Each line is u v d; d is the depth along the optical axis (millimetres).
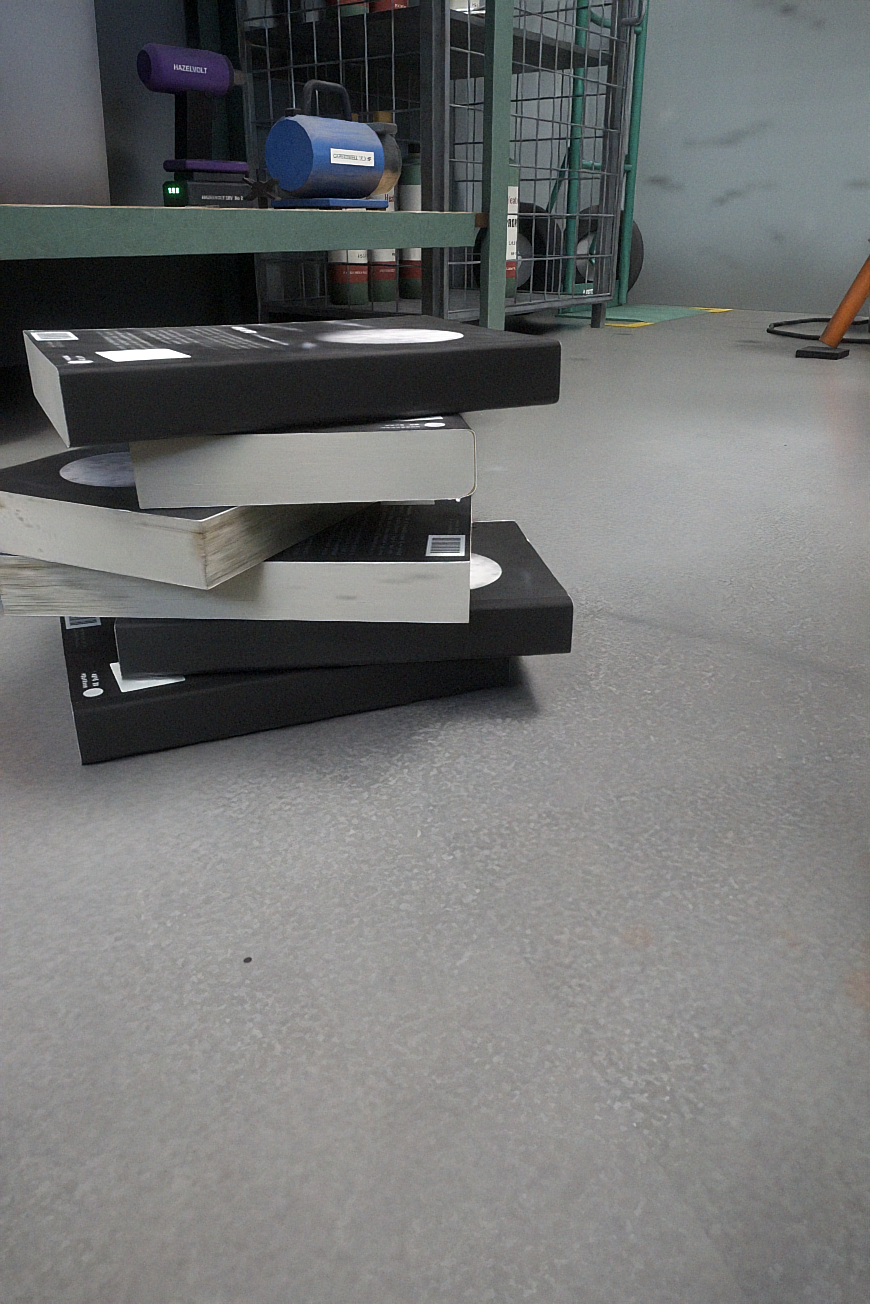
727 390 1287
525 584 441
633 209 2393
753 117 2314
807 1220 217
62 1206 219
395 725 428
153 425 332
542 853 342
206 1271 206
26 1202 220
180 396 332
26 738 416
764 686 466
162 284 1647
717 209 2434
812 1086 251
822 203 2287
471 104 2055
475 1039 264
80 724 386
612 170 1909
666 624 538
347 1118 241
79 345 374
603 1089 249
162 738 402
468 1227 215
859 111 2179
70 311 1523
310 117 1174
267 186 1120
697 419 1097
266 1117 241
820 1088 250
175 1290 202
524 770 394
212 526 350
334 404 359
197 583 356
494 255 1373
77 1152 232
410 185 1847
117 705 390
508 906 316
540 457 916
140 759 400
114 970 288
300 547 405
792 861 339
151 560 361
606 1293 202
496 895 321
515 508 753
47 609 401
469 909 314
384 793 378
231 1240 212
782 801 374
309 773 391
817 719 436
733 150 2365
